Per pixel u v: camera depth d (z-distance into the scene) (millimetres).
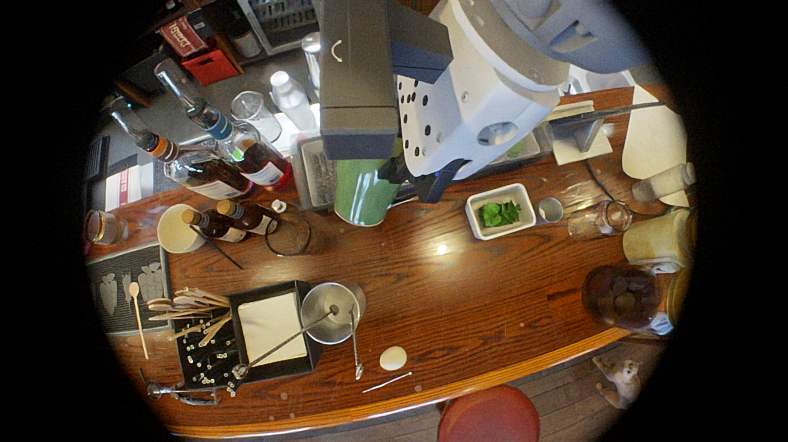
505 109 121
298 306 473
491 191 531
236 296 475
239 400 506
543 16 80
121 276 550
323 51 105
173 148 370
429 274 551
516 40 115
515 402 738
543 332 523
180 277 557
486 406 736
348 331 452
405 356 491
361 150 113
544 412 1382
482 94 119
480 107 123
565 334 520
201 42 1514
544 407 1388
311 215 579
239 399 506
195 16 1277
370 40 108
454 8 109
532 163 560
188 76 1869
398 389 508
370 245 564
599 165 591
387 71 106
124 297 538
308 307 447
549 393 1404
